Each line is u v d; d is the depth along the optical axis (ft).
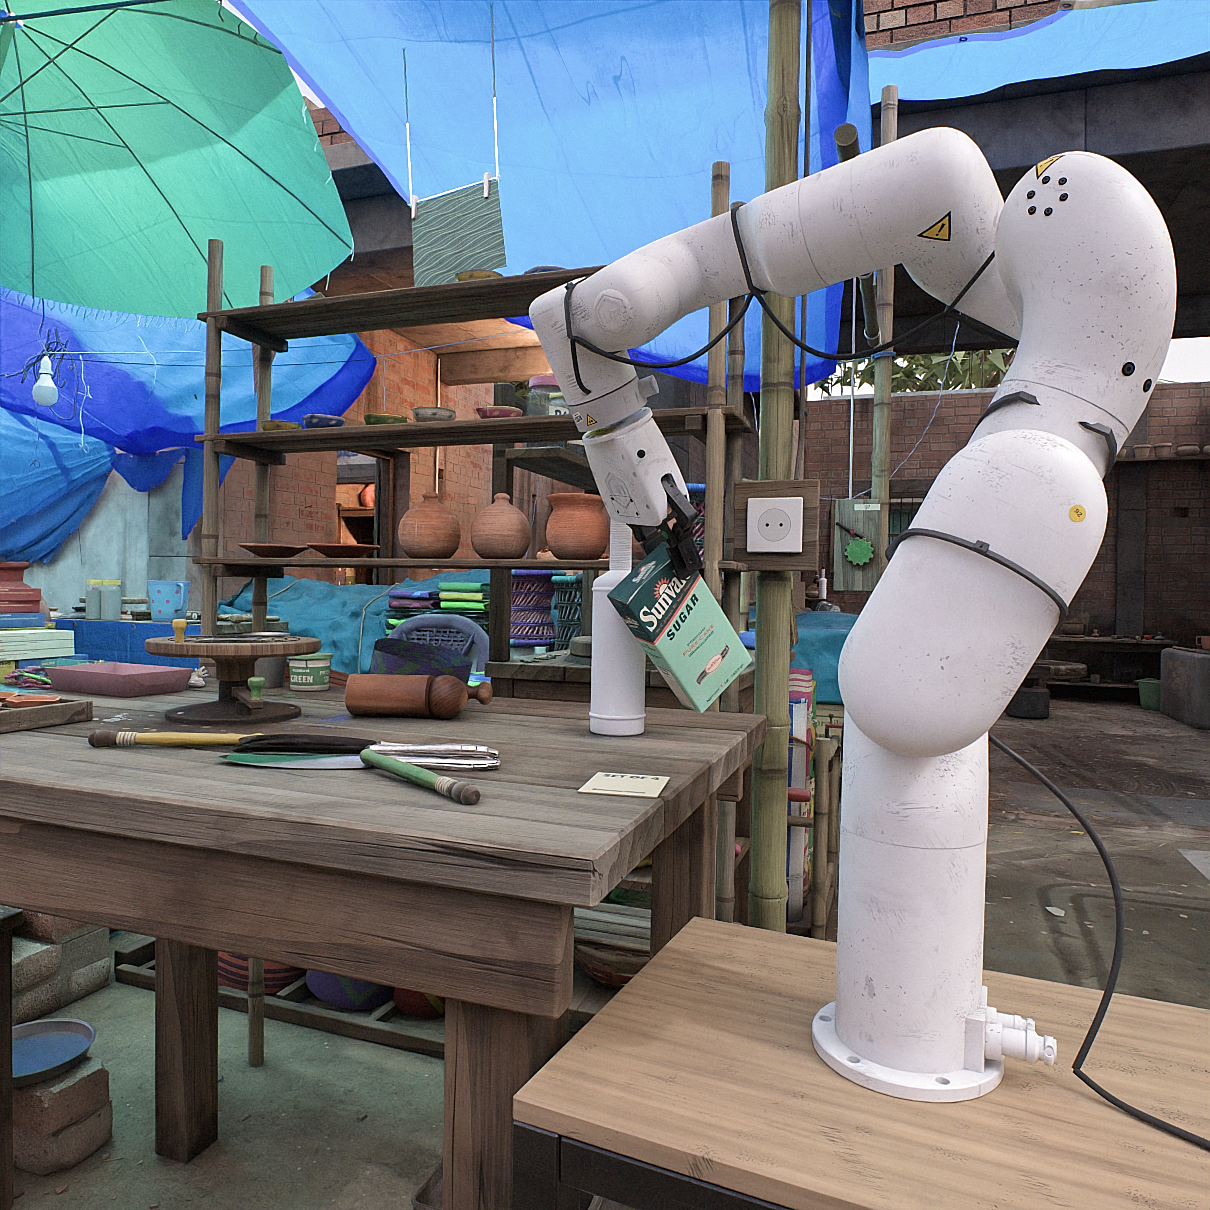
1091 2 7.357
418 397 24.417
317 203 7.132
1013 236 1.771
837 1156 1.559
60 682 4.117
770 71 4.424
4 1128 4.103
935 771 1.824
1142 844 10.862
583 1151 1.670
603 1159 1.652
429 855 1.863
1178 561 26.641
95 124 7.343
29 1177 4.355
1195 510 26.475
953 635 1.539
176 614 10.206
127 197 7.918
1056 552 1.497
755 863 4.460
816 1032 1.945
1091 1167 1.532
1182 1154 1.569
